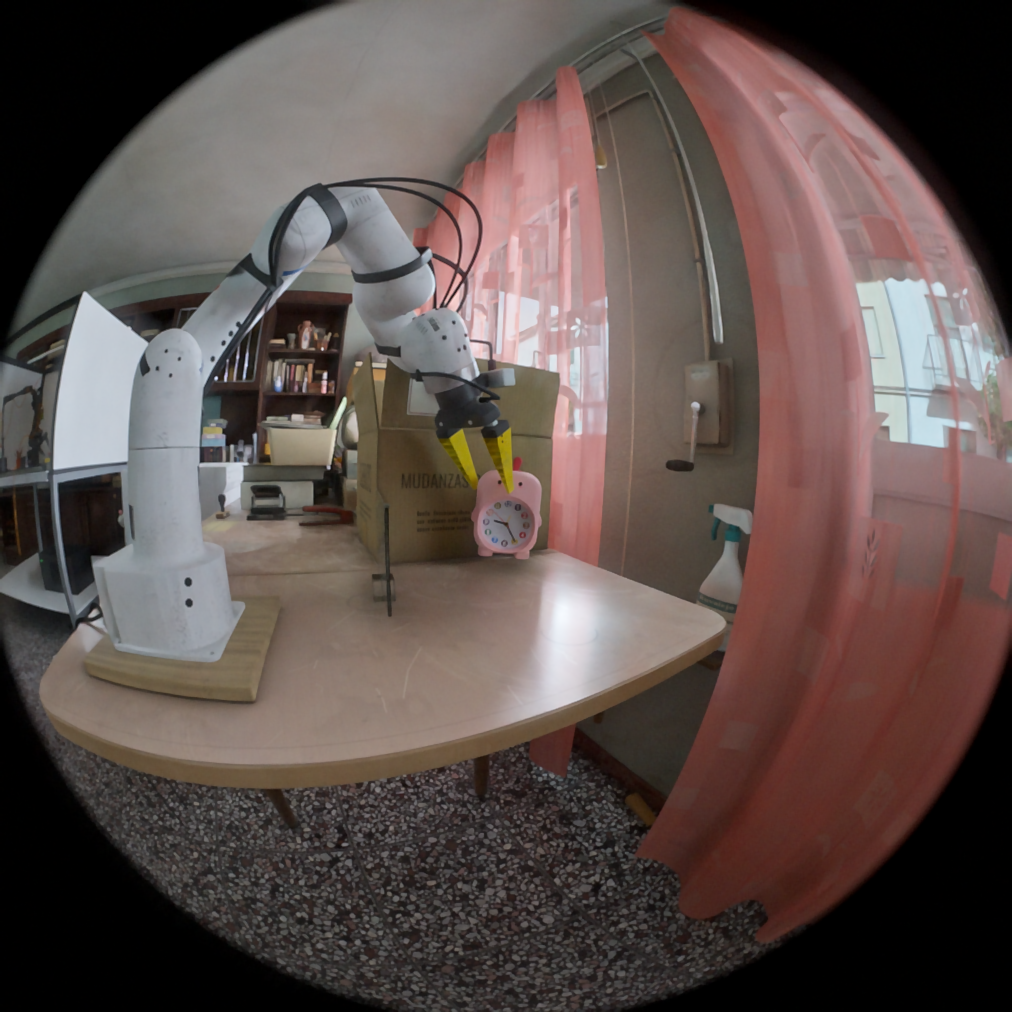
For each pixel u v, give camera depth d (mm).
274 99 578
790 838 236
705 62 252
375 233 334
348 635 344
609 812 745
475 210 342
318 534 770
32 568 680
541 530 743
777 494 433
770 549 442
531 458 712
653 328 807
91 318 696
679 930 262
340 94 734
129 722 117
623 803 774
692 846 464
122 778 318
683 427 760
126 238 954
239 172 1054
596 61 564
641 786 787
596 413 766
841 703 264
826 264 316
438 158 1402
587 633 385
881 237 167
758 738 430
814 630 385
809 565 407
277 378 2338
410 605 439
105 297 1377
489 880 520
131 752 94
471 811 762
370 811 705
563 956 256
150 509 204
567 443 813
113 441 1251
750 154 348
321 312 2560
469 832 682
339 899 369
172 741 129
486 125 1140
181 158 611
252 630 286
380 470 574
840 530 362
